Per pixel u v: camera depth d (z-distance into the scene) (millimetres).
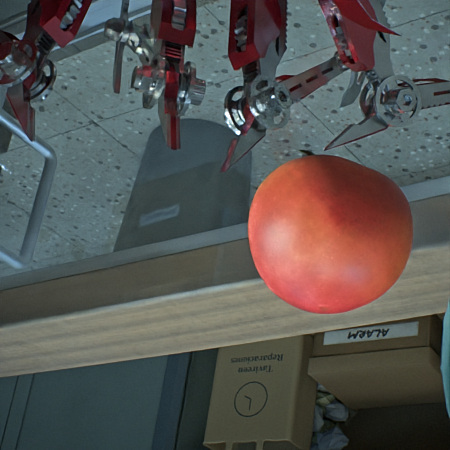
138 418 2241
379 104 241
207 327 517
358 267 344
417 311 468
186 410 2202
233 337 523
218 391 2081
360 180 351
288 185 352
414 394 1982
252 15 231
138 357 565
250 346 2102
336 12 240
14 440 2434
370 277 348
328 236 342
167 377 2056
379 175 358
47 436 2381
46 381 2483
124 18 272
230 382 2078
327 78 247
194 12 234
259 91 224
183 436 2175
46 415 2420
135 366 2330
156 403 2233
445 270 432
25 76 225
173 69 227
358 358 1929
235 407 2040
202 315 506
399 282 447
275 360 2052
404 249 354
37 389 2487
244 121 228
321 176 350
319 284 348
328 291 349
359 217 344
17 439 2431
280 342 2070
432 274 437
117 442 2241
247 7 239
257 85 233
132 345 552
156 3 237
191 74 223
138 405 2262
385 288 357
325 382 1995
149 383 2277
